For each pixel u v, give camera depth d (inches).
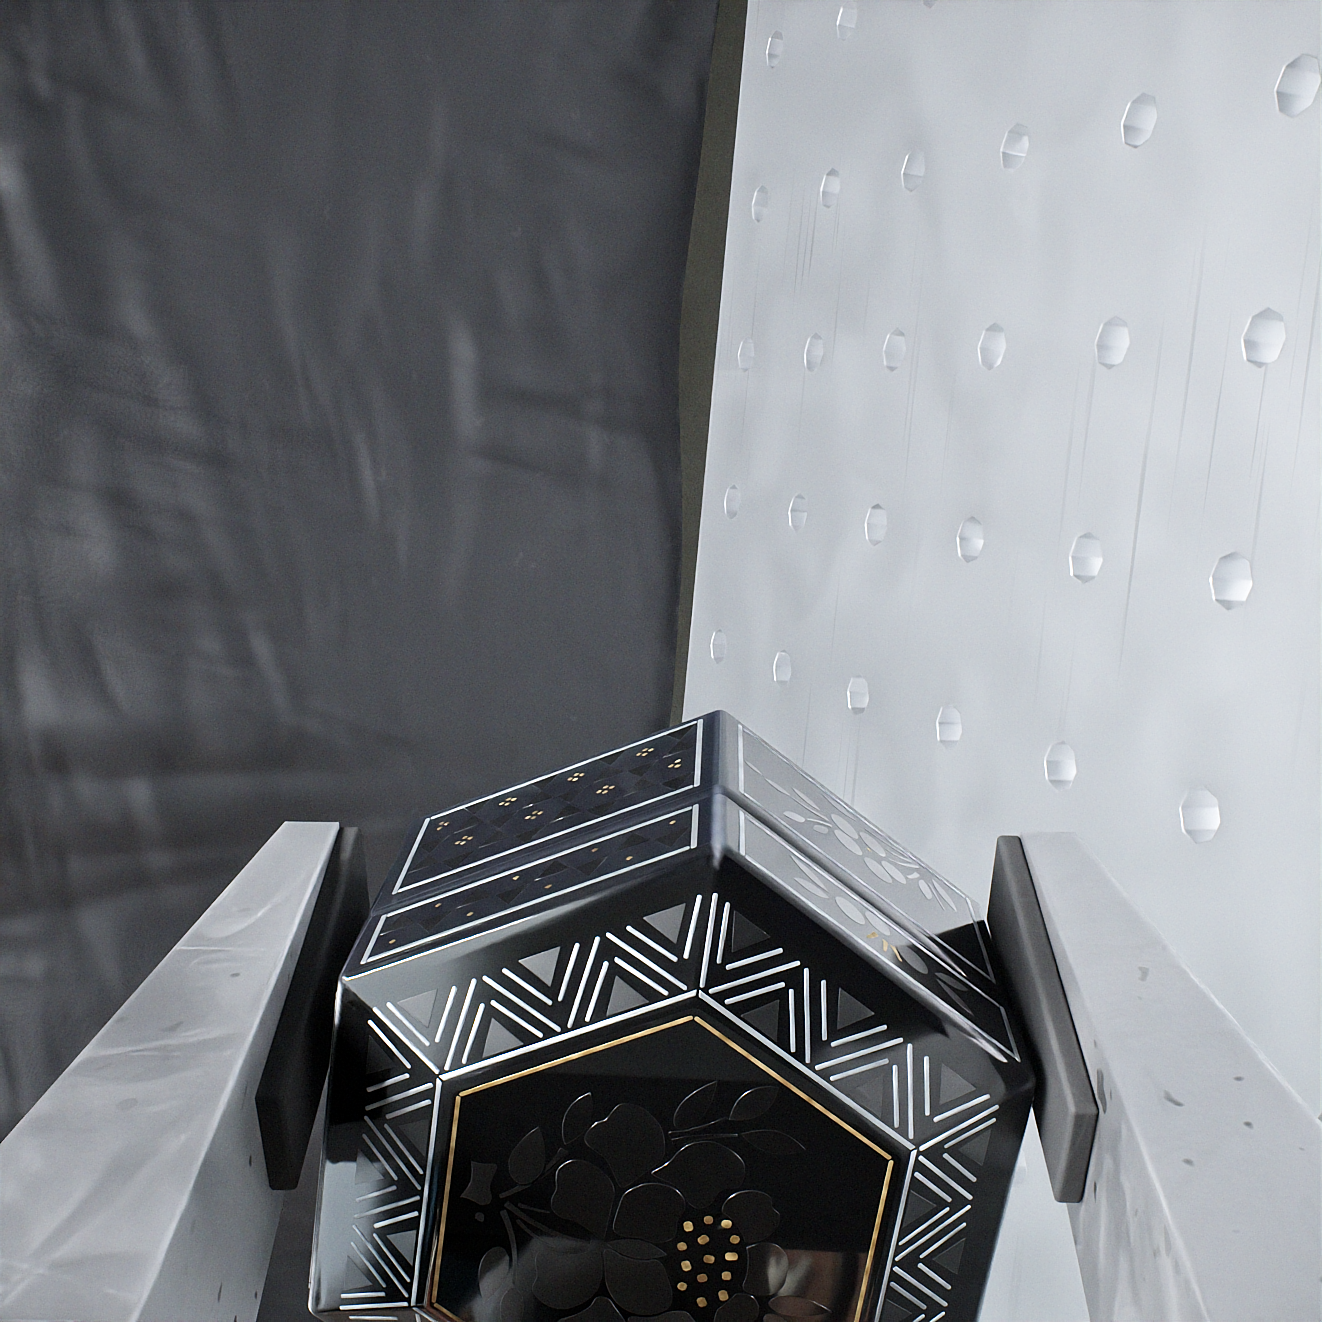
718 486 23.58
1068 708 16.06
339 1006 4.73
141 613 21.71
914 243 18.92
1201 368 14.49
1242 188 14.09
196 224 22.00
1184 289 14.72
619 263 24.45
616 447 24.44
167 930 23.02
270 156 22.13
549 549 23.88
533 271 23.96
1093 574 16.18
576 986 4.58
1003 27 17.42
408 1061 4.66
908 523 18.86
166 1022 4.50
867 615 19.64
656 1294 4.80
